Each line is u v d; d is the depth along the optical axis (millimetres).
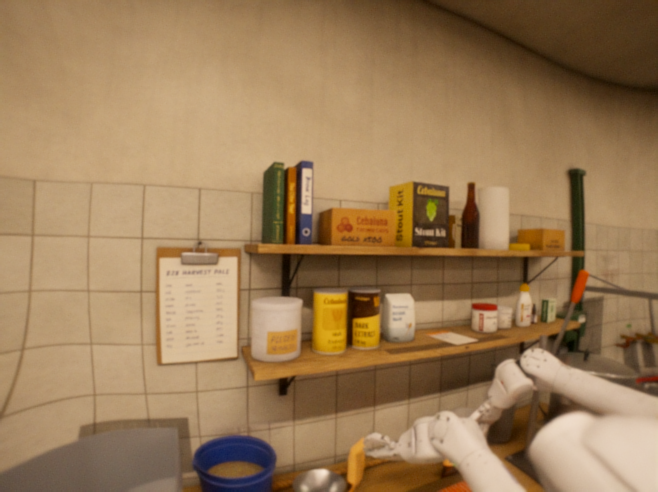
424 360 1287
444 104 1340
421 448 725
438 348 1035
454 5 1323
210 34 988
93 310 861
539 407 1451
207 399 980
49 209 815
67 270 834
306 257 1104
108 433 567
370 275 1198
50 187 816
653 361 2026
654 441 312
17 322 792
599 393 719
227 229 1008
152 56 921
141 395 905
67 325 830
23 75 810
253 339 910
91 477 560
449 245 1187
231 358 998
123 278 897
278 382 1065
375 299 1024
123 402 883
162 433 606
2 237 782
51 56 828
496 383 913
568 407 1097
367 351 991
